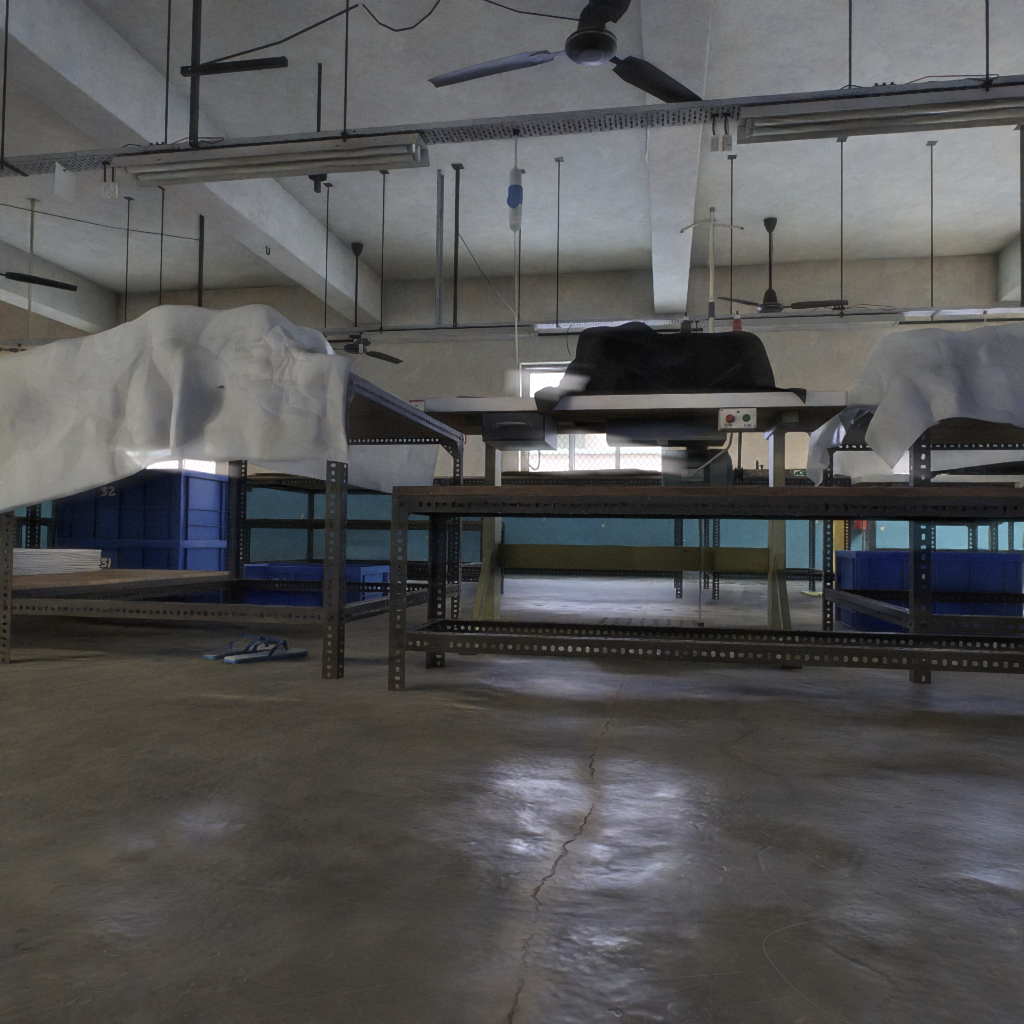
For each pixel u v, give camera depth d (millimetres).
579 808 1050
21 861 855
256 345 2083
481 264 8089
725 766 1258
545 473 5210
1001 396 2006
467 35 4424
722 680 2051
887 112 2807
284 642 2366
